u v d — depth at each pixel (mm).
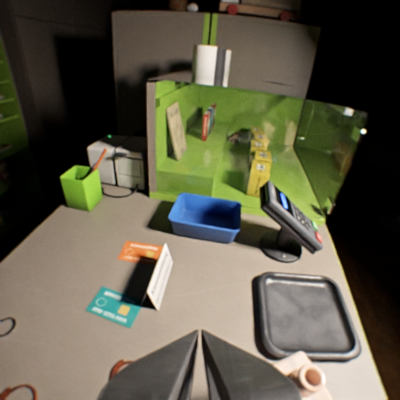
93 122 2520
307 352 321
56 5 1601
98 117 2597
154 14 893
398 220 2316
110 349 316
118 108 1154
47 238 485
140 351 320
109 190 668
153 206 623
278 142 1089
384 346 1238
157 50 976
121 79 1069
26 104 1656
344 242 2041
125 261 461
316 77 7111
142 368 70
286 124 1037
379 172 3602
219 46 930
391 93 5568
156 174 617
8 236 1652
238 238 549
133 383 59
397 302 1508
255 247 528
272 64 937
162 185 635
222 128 975
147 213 596
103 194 649
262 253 514
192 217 595
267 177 627
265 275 443
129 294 399
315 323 374
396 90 5362
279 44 888
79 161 2404
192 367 101
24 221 1806
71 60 1928
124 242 504
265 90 972
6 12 1304
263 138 885
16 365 276
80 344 315
